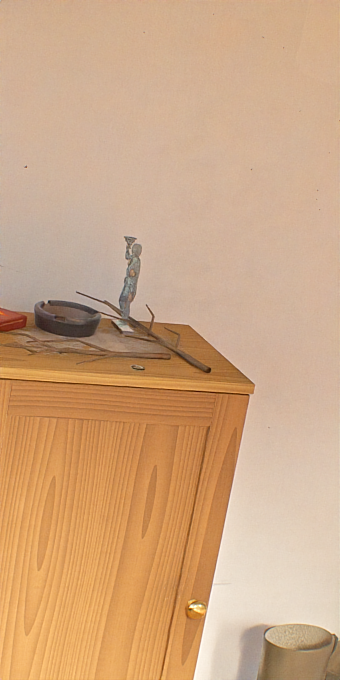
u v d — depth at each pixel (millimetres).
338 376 3751
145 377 3150
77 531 3209
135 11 3386
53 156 3424
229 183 3548
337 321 3711
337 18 3511
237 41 3464
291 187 3590
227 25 3449
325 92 3551
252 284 3629
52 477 3163
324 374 3739
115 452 3185
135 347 3306
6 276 3468
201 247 3571
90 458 3174
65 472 3167
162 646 3333
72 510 3194
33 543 3190
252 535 3804
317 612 3910
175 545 3277
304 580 3876
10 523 3165
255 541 3810
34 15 3331
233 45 3464
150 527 3251
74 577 3235
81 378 3114
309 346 3709
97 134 3437
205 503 3260
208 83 3473
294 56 3509
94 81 3404
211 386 3193
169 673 3345
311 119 3559
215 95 3484
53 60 3368
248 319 3649
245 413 3229
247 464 3749
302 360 3714
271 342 3681
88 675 3304
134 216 3509
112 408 3149
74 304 3377
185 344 3379
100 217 3489
